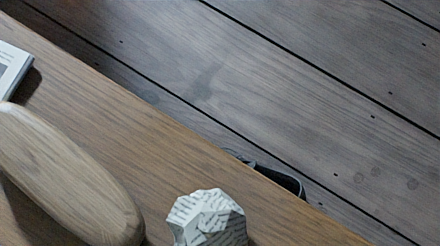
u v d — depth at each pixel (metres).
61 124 0.609
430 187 1.044
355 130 1.077
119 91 0.616
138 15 1.156
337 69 1.110
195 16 1.150
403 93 1.092
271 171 1.028
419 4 1.139
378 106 1.088
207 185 0.586
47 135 0.565
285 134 1.081
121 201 0.545
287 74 1.111
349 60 1.114
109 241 0.537
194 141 0.598
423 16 1.132
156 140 0.600
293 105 1.095
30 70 0.626
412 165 1.056
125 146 0.600
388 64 1.108
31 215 0.585
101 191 0.548
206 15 1.150
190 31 1.142
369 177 1.054
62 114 0.611
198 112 1.098
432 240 1.020
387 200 1.041
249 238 0.570
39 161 0.558
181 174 0.590
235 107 1.098
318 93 1.099
